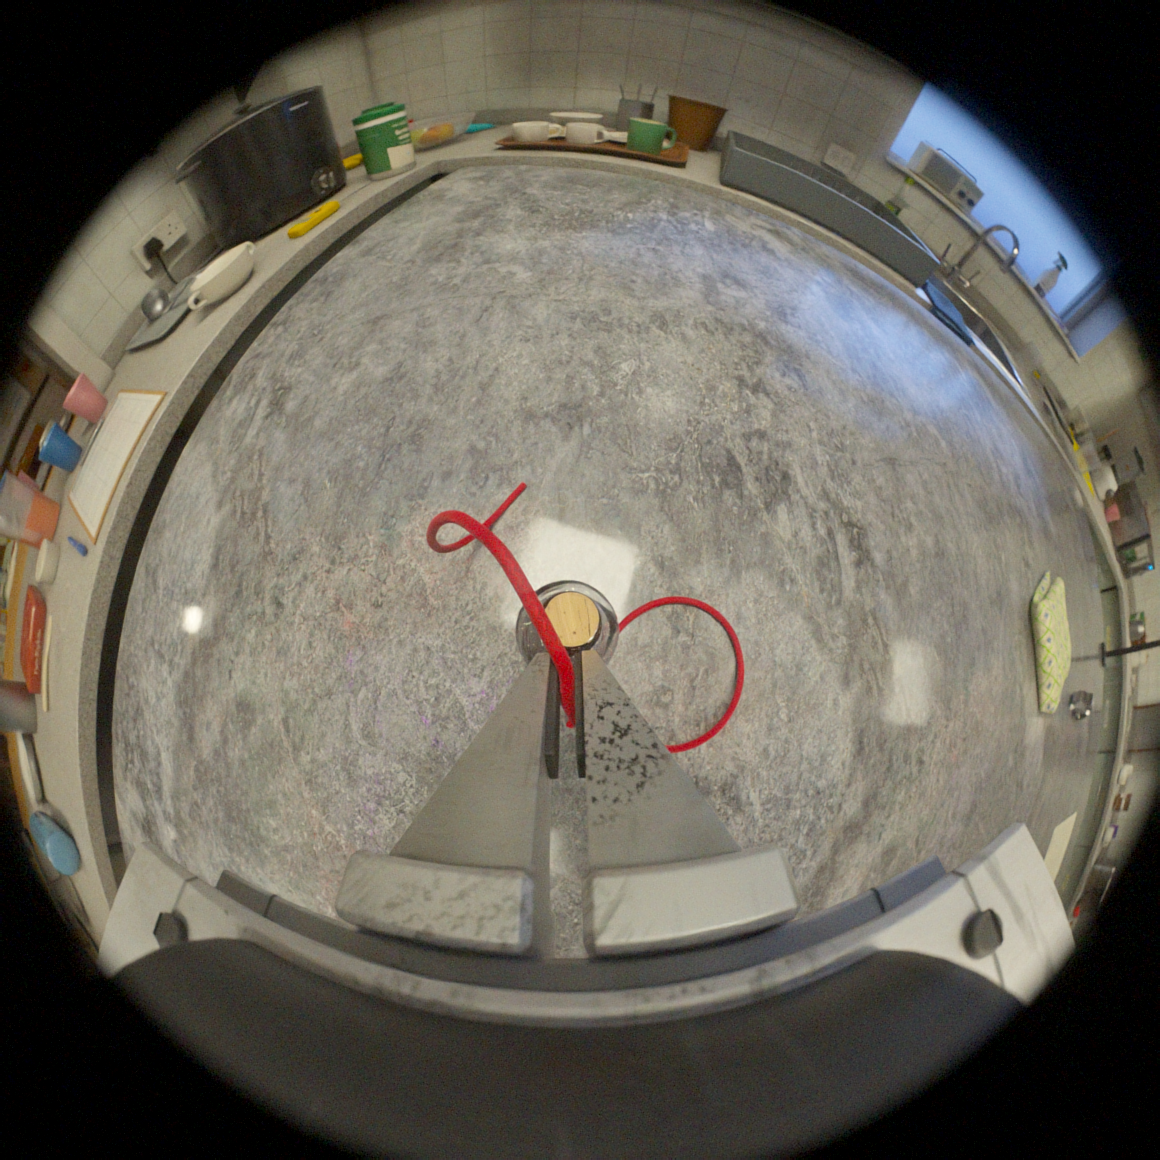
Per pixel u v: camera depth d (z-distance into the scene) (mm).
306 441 217
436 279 263
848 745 193
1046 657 199
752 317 274
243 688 176
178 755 156
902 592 220
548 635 84
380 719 182
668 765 59
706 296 275
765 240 332
